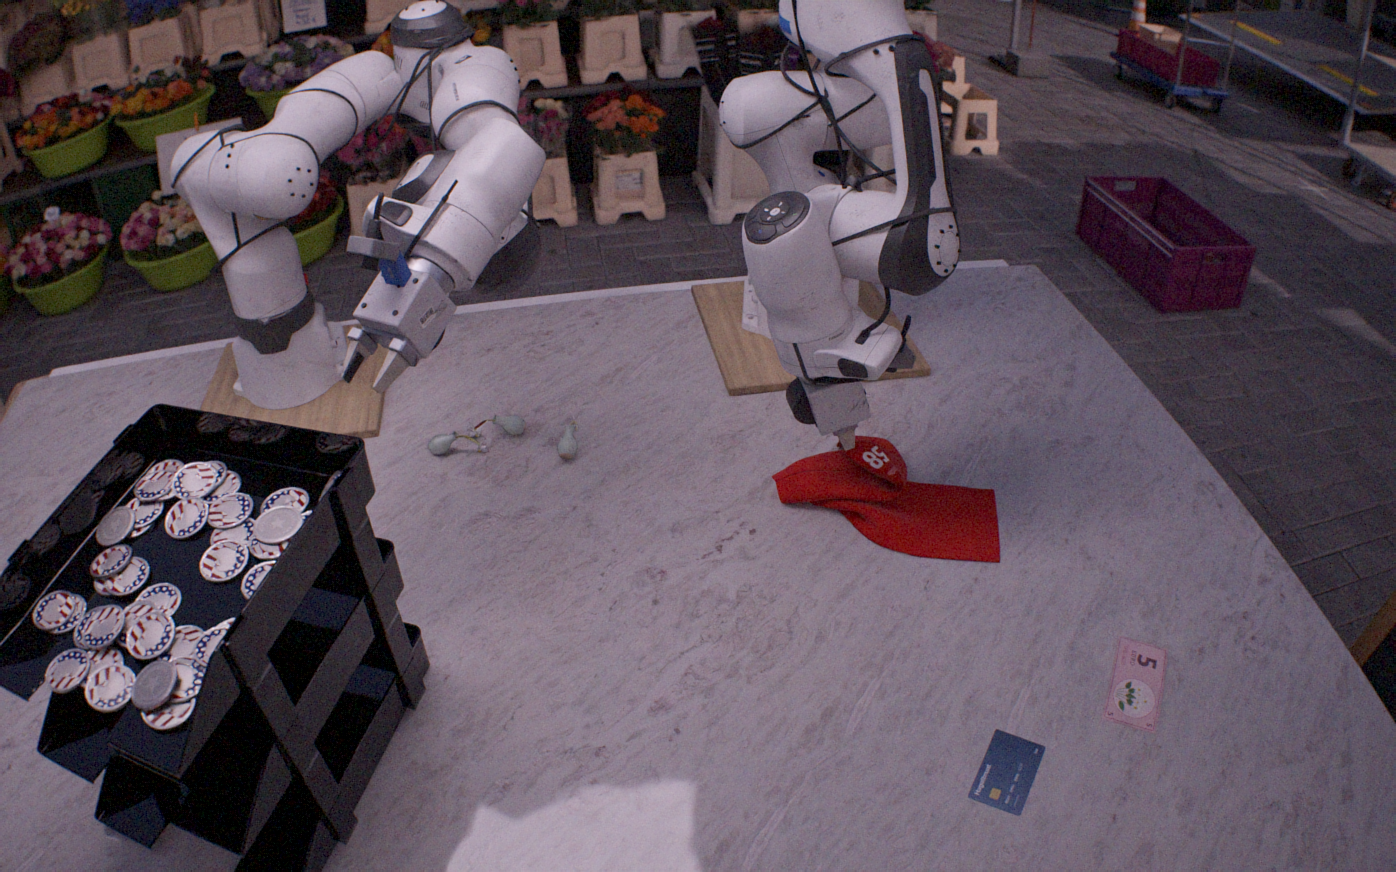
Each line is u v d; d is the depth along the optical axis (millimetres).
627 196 3338
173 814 741
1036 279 1535
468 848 750
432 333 868
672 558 1032
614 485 1129
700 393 1275
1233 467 2235
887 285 916
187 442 807
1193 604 945
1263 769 762
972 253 3170
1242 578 970
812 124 1137
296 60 3068
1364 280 3173
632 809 785
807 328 924
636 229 3314
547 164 3207
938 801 780
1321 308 2952
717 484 1128
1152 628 923
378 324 840
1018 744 821
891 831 758
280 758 647
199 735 546
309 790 683
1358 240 3505
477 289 1019
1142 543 1027
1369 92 4544
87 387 1331
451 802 787
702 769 818
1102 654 901
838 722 855
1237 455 2273
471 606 977
